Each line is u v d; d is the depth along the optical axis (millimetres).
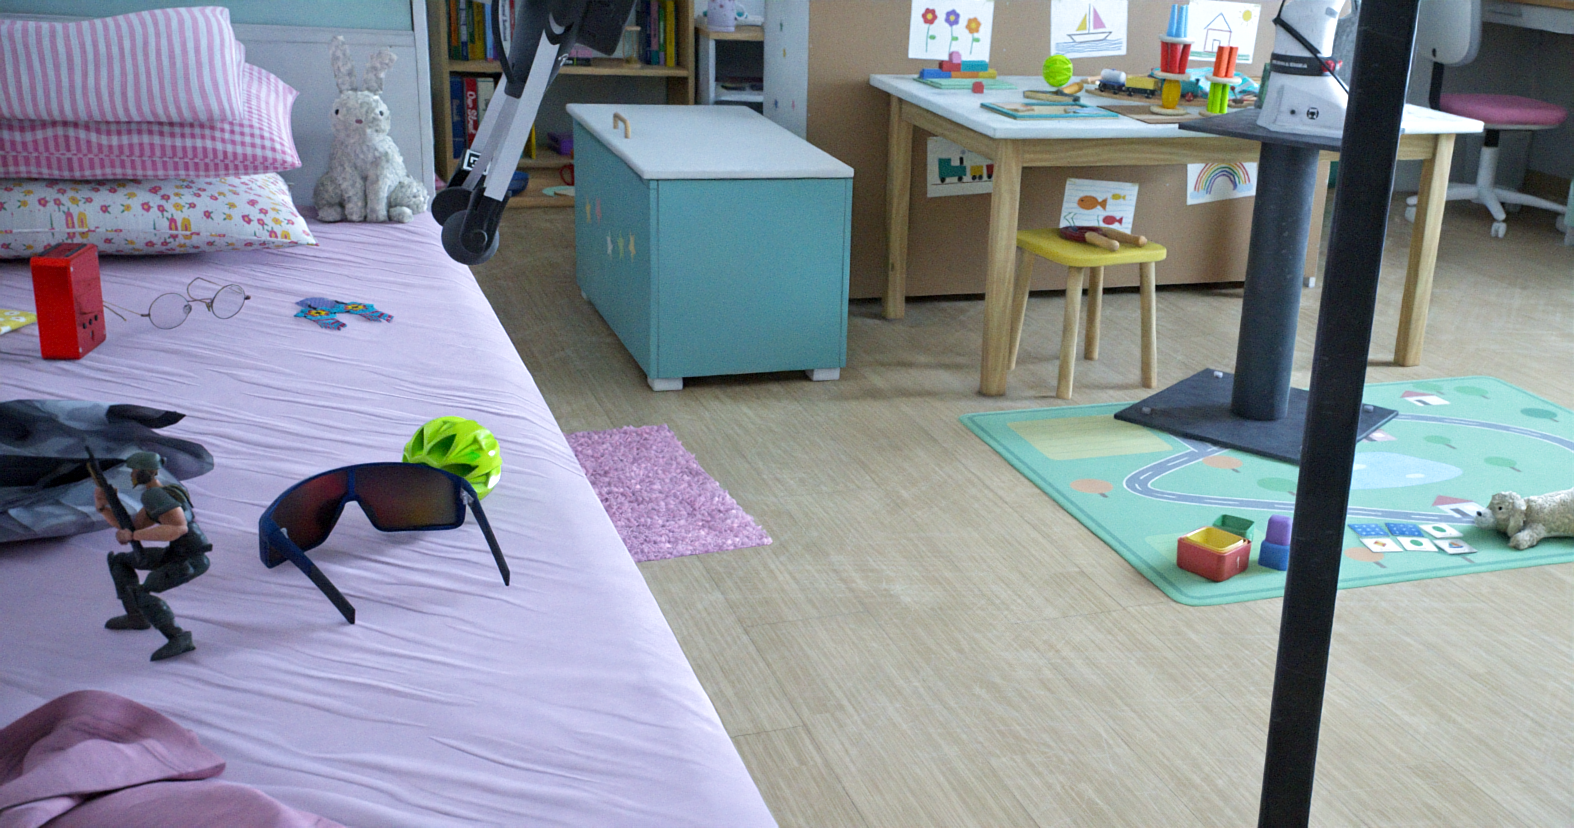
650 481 2995
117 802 937
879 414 3449
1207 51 4392
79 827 921
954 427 3400
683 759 1036
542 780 1006
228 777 997
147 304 1888
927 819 2025
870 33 4019
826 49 3989
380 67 2302
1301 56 3297
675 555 2704
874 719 2244
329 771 1006
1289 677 1318
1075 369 3844
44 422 1432
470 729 1055
